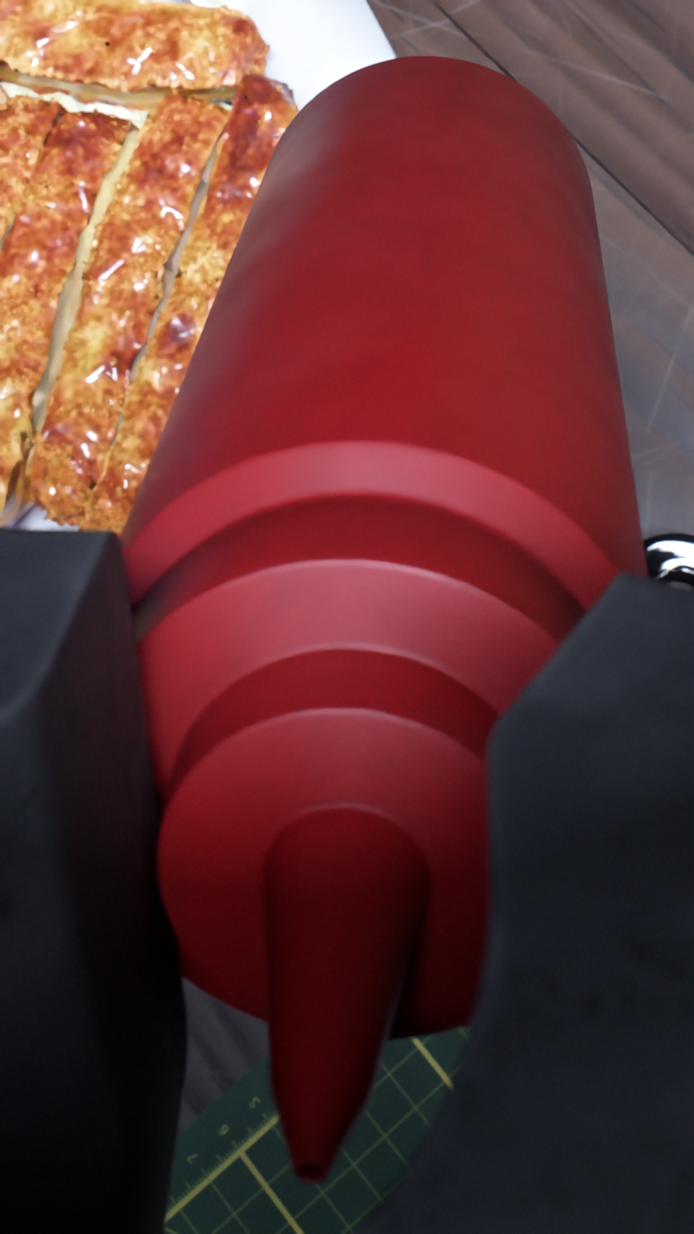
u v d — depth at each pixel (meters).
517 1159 0.090
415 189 0.253
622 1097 0.093
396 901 0.152
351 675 0.162
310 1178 0.130
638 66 0.563
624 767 0.119
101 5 0.585
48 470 0.512
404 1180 0.089
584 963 0.101
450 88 0.304
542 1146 0.090
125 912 0.153
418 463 0.179
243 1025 0.491
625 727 0.123
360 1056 0.137
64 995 0.137
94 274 0.541
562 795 0.116
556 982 0.100
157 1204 0.162
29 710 0.128
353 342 0.203
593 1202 0.088
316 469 0.179
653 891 0.107
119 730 0.152
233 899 0.162
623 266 0.557
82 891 0.139
